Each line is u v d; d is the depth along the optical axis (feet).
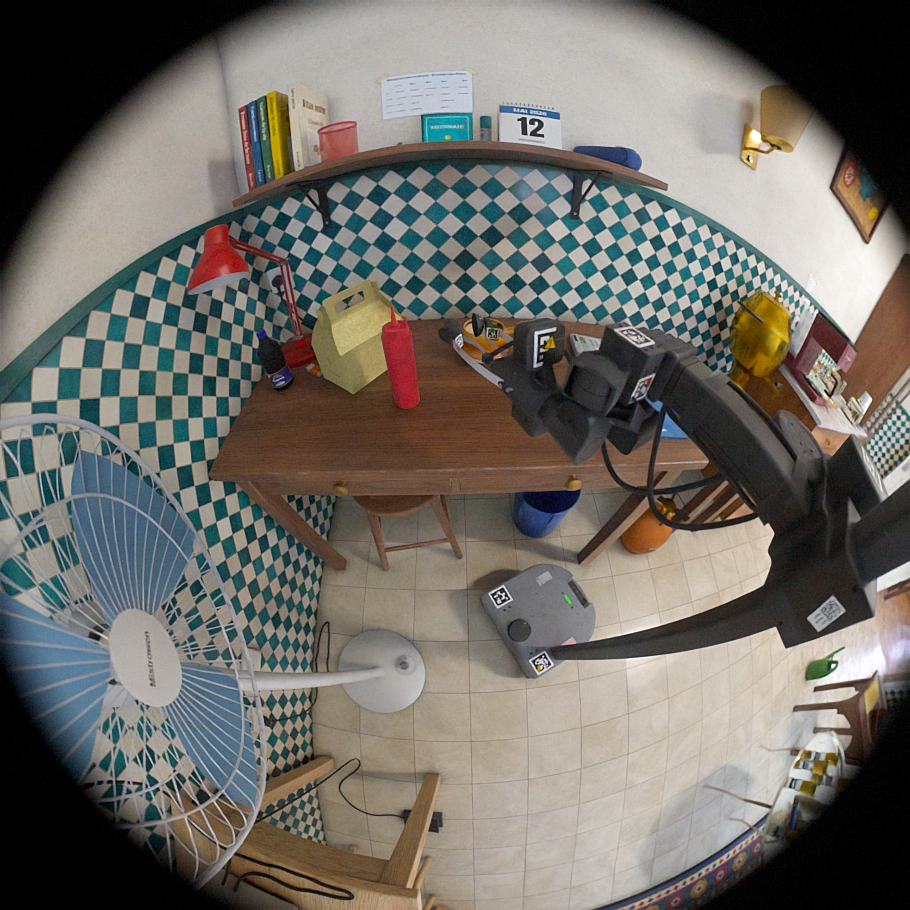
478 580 3.561
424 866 0.853
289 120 0.648
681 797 1.115
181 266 1.020
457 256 2.173
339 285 2.308
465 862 0.994
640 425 0.794
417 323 2.610
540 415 1.038
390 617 3.276
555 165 1.392
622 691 2.545
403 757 2.181
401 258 2.160
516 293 2.473
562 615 2.784
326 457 1.671
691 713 2.075
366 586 3.505
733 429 0.575
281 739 1.662
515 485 1.984
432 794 1.508
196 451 1.567
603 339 0.770
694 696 2.231
